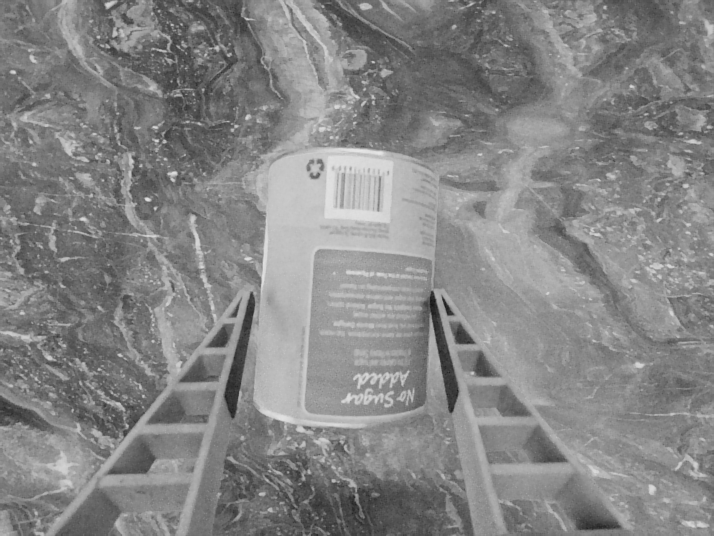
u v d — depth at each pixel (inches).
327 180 6.13
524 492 4.69
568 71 12.17
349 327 6.00
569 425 10.05
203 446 4.44
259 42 12.37
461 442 5.05
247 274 10.85
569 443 9.96
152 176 11.44
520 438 5.01
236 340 5.62
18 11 12.60
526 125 11.79
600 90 12.03
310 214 6.17
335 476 9.80
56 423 10.05
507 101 11.95
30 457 9.89
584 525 4.45
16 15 12.57
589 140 11.69
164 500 4.41
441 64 12.22
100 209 11.23
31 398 10.18
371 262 6.08
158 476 4.19
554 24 12.52
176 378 5.11
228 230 11.11
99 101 11.94
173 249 10.99
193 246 11.01
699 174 11.47
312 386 6.00
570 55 12.29
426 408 7.01
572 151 11.62
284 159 6.54
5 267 10.88
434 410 10.12
